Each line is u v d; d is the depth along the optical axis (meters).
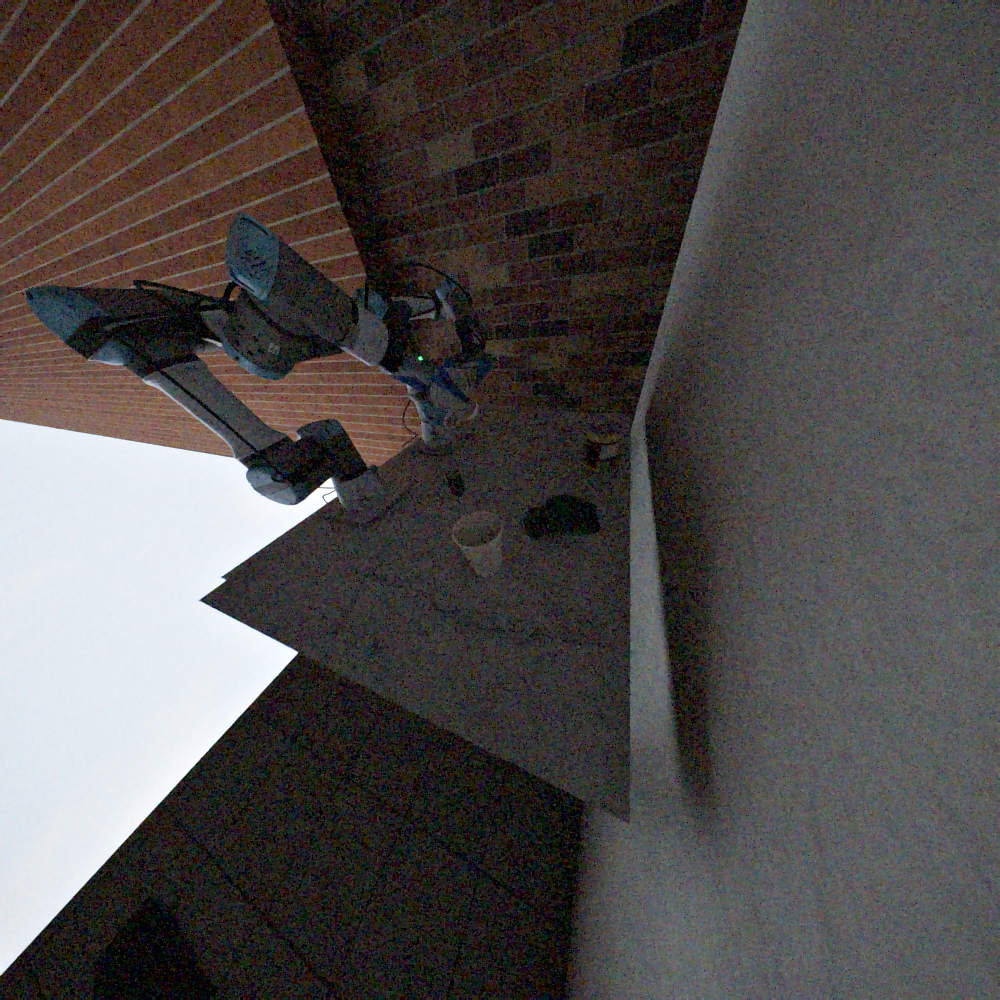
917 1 0.169
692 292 0.631
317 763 0.916
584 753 0.267
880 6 0.200
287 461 0.426
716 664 0.249
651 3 0.671
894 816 0.107
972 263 0.116
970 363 0.111
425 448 0.863
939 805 0.096
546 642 0.357
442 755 0.905
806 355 0.208
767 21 0.457
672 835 0.269
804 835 0.141
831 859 0.127
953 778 0.094
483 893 0.685
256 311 0.256
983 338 0.108
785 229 0.273
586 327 1.205
